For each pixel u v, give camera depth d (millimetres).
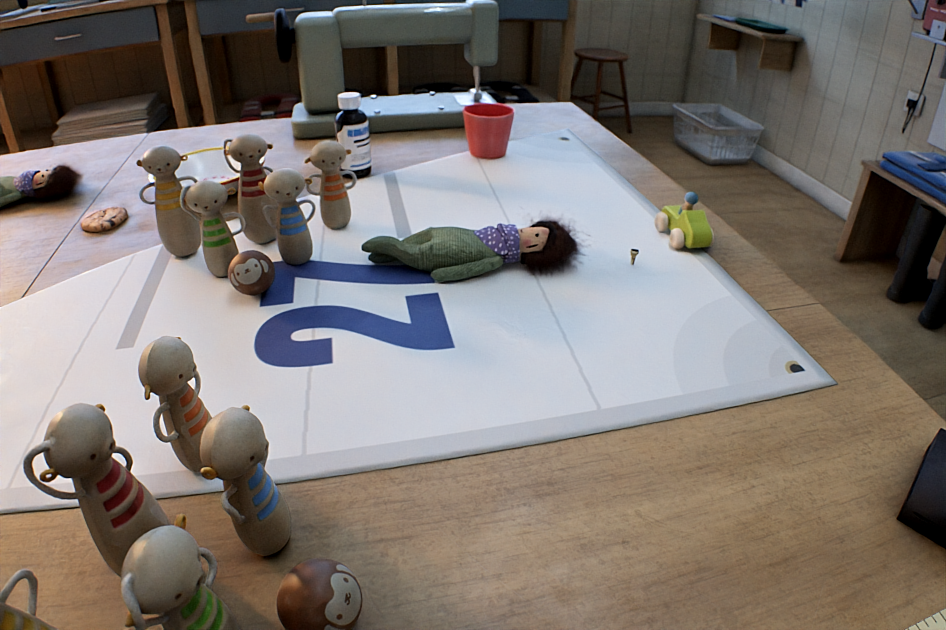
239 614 412
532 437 574
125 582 285
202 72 2458
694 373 658
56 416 342
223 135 1344
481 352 683
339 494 512
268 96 3007
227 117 2831
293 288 787
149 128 2638
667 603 430
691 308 768
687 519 496
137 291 775
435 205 1013
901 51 2038
